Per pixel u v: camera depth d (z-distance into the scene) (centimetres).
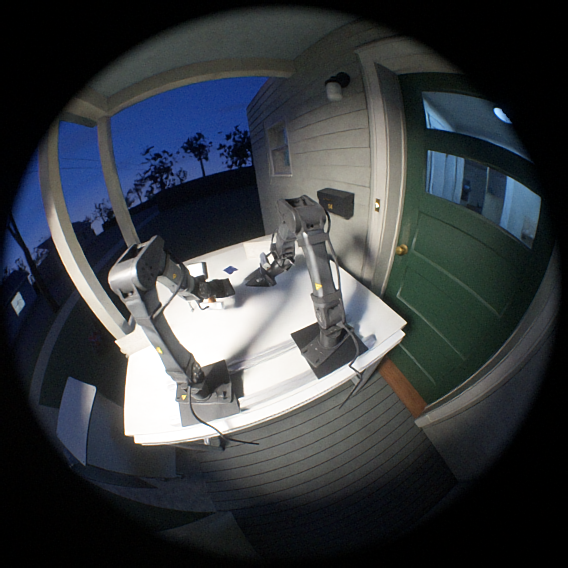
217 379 45.2
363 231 98.7
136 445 46.2
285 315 69.3
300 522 35.4
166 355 31.1
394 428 81.4
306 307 71.4
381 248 91.3
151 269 26.6
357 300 70.6
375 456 68.9
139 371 50.5
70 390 33.2
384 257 97.1
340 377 46.7
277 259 72.0
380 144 58.2
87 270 47.6
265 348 58.2
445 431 50.3
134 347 56.5
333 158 93.9
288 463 76.8
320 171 112.8
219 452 83.4
